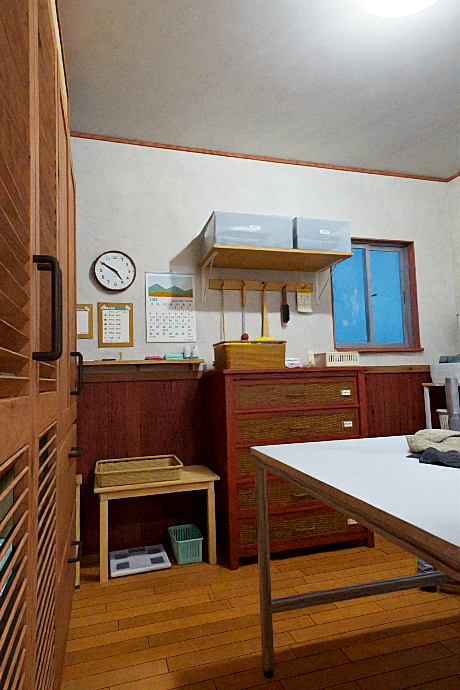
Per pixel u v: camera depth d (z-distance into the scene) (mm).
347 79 2165
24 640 641
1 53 513
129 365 2524
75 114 2374
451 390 2350
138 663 1454
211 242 2734
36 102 781
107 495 2082
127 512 2445
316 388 2359
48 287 987
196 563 2211
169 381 2575
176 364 2603
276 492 2240
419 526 655
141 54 1958
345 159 2953
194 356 2571
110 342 2498
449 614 1692
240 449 2199
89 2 1692
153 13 1748
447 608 1734
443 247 3258
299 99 2304
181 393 2589
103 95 2225
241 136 2631
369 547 2340
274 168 2907
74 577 1785
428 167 3115
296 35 1880
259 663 1432
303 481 1068
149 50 1937
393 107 2404
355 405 2400
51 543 963
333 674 1372
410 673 1370
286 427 2287
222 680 1359
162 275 2616
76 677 1399
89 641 1586
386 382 3006
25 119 686
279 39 1898
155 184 2662
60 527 1178
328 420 2364
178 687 1336
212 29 1833
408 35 1906
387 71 2121
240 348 2237
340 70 2101
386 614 1699
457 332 3227
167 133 2576
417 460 1146
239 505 2172
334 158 2934
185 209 2703
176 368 2601
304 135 2644
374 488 877
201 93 2230
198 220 2722
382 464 1107
